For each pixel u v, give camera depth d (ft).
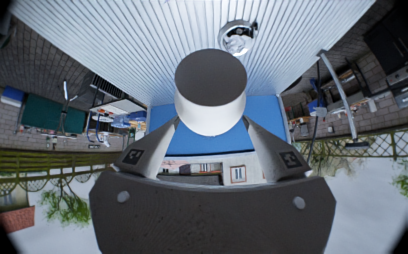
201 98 0.225
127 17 0.749
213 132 0.340
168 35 1.138
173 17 0.924
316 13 0.600
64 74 2.763
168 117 3.376
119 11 0.646
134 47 1.227
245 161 26.935
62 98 4.445
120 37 0.965
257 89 2.865
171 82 2.281
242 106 0.319
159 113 3.451
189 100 0.225
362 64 2.137
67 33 0.531
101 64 1.292
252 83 2.556
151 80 2.097
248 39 1.202
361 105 2.627
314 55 1.287
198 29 1.134
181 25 1.022
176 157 2.937
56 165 4.580
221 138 3.038
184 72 0.244
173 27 1.033
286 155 0.184
